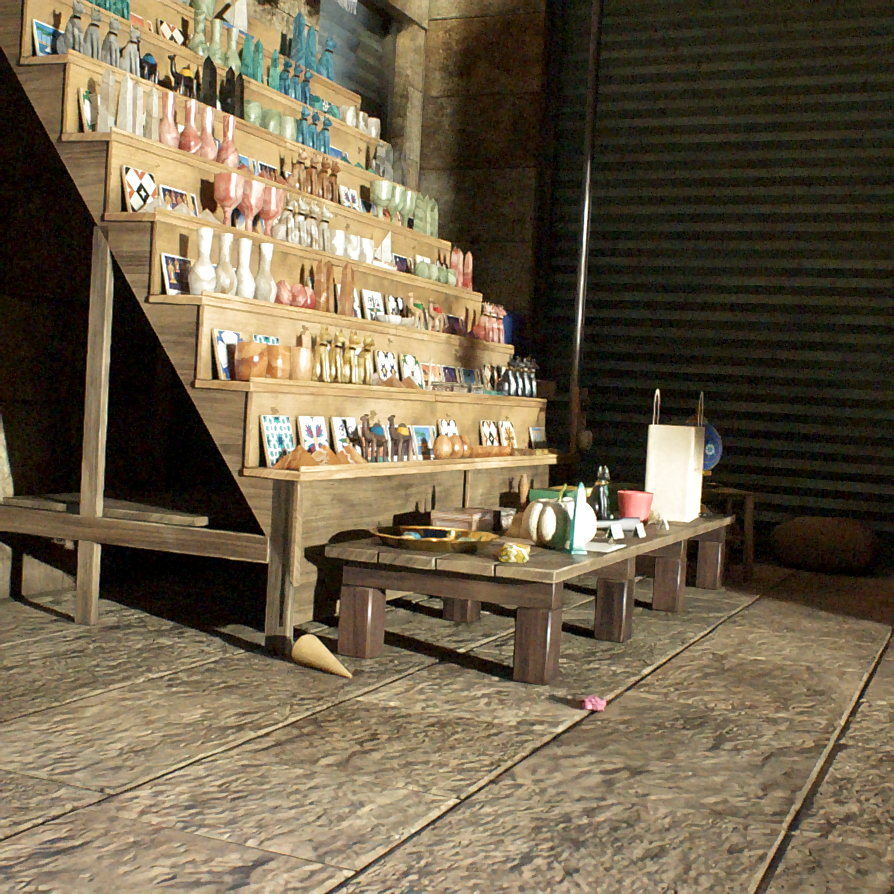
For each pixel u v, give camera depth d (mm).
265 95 4062
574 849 1674
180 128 3409
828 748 2275
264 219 3435
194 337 2884
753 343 5578
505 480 4000
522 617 2659
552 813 1818
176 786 1840
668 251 5723
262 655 2790
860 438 5399
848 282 5416
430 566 2689
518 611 2663
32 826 1649
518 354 5631
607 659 2968
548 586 2646
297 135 4081
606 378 5856
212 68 3588
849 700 2672
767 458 5567
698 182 5669
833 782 2053
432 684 2602
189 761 1972
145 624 3068
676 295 5718
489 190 5933
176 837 1631
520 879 1557
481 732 2244
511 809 1825
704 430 4161
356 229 4095
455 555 2746
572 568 2687
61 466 3898
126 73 3206
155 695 2372
